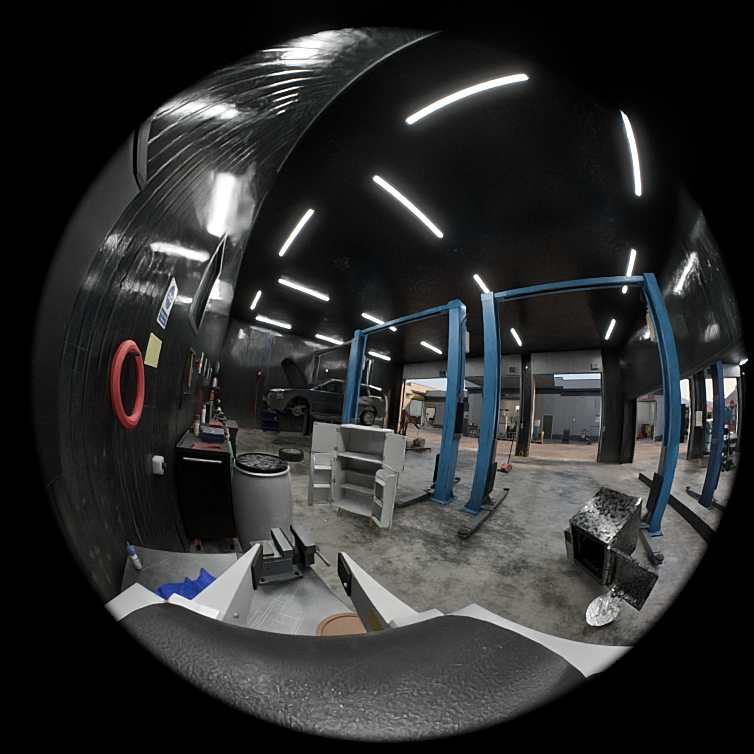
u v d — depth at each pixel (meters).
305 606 0.295
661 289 1.165
